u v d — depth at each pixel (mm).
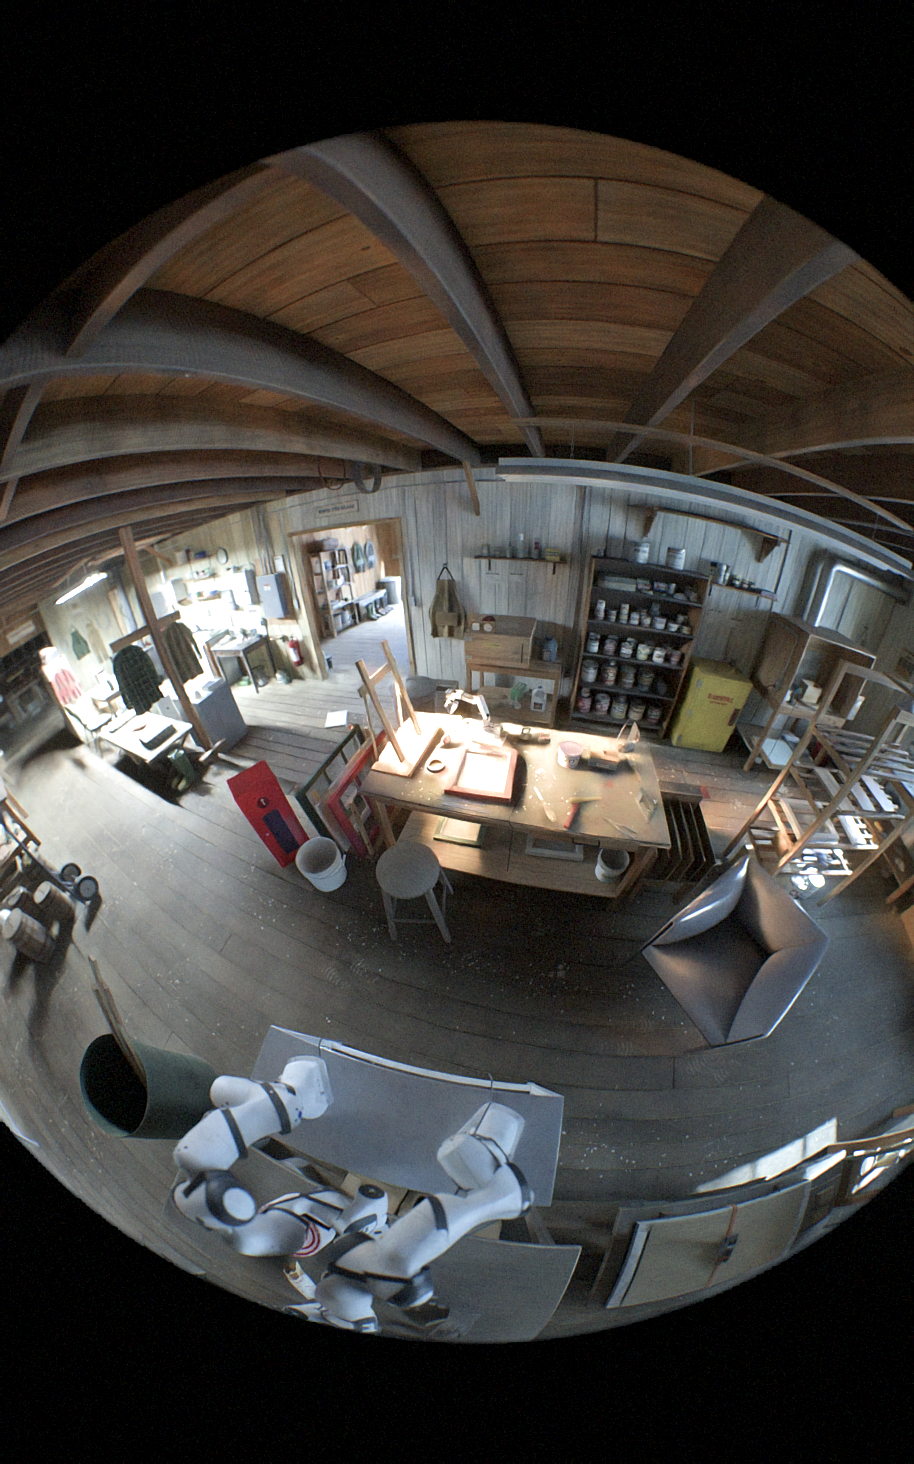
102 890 1670
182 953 1484
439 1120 607
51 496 511
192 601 4335
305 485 2694
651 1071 1078
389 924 1675
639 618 2930
